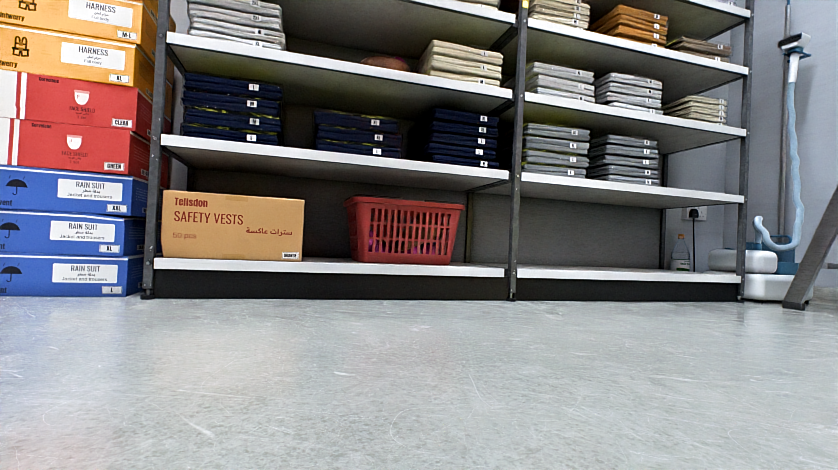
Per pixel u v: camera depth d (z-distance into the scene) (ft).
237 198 4.146
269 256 4.232
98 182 3.911
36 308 3.225
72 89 3.850
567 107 5.216
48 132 3.800
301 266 4.285
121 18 3.967
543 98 5.108
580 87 5.431
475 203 6.419
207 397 1.632
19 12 3.733
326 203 5.773
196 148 4.037
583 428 1.509
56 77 3.813
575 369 2.255
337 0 4.720
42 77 3.782
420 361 2.269
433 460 1.237
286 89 5.075
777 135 7.189
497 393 1.829
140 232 4.356
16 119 3.732
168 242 3.974
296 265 4.271
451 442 1.355
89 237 3.884
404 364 2.199
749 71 6.113
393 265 4.564
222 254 4.107
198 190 5.313
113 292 3.946
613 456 1.312
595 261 7.054
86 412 1.449
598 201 6.818
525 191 6.033
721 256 6.670
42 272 3.783
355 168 4.777
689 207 7.636
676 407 1.762
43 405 1.489
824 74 6.582
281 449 1.259
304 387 1.791
